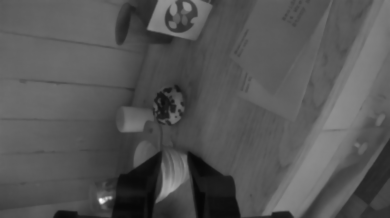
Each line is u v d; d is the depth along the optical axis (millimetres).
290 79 298
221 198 158
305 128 283
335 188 632
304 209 526
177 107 449
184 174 379
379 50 332
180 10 388
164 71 526
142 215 139
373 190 928
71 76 521
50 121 540
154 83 558
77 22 472
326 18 260
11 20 397
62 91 524
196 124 438
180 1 377
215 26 408
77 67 519
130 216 137
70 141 596
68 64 504
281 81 306
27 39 429
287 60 299
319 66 270
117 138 677
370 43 299
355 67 303
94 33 504
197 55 442
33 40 437
